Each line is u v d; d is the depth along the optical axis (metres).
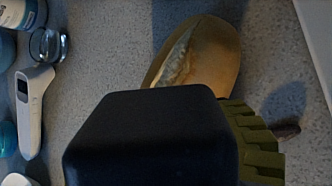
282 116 0.224
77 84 0.372
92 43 0.358
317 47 0.192
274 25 0.230
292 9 0.222
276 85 0.227
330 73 0.187
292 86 0.221
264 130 0.103
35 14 0.398
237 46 0.215
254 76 0.238
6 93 0.480
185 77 0.210
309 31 0.195
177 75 0.215
